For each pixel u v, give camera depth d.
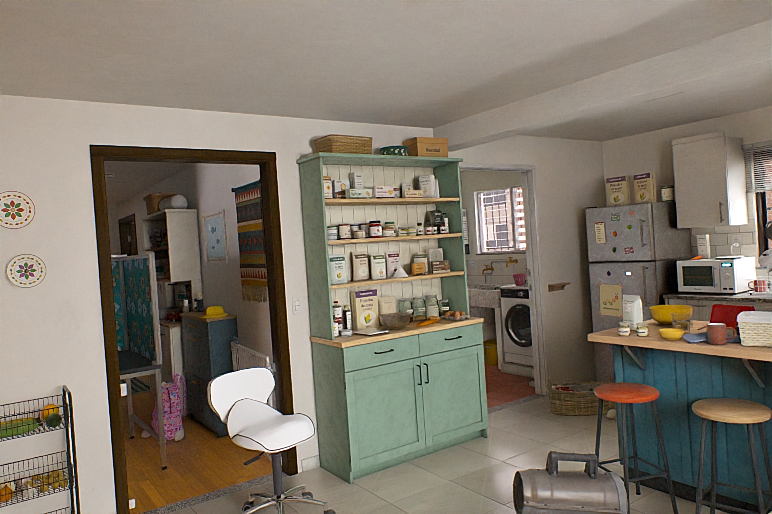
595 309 5.315
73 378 3.140
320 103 3.615
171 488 3.763
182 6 2.096
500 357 6.534
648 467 3.263
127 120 3.337
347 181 4.029
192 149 3.533
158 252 6.303
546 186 5.423
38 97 3.085
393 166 4.382
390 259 4.244
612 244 5.130
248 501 3.352
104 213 3.239
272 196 3.822
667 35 2.777
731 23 2.670
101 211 3.230
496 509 3.164
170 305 6.358
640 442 3.294
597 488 2.663
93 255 3.214
